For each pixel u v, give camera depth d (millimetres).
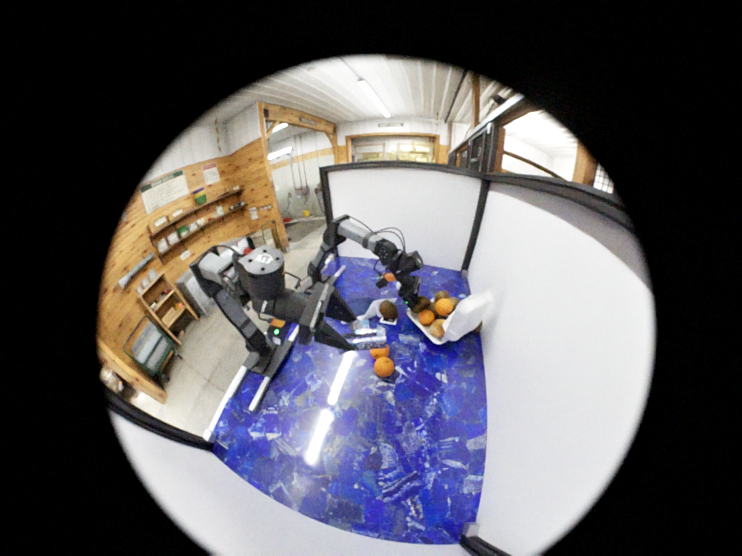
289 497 333
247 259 193
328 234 618
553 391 234
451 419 499
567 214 183
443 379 596
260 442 440
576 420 150
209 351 1751
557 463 148
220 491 201
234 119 946
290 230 4946
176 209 1174
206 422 1149
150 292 1275
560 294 249
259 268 195
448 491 347
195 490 137
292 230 4909
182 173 953
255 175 2100
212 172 1528
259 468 380
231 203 2359
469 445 435
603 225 95
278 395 560
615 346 101
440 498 336
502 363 485
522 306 411
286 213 5989
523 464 236
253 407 502
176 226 1404
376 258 1199
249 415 498
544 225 278
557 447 168
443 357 657
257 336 540
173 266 1626
